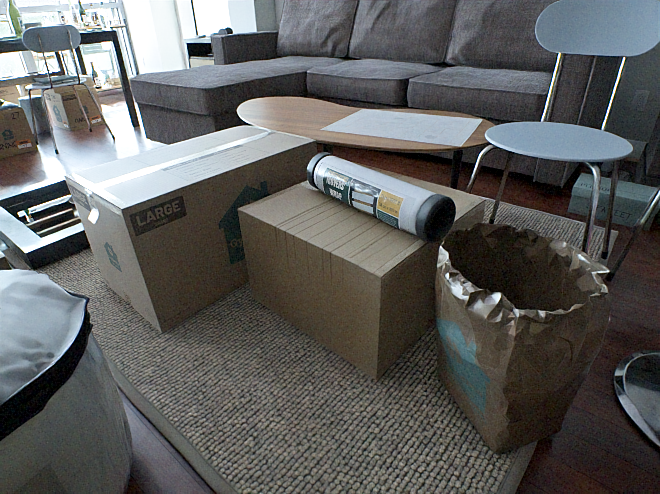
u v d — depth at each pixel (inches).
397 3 104.13
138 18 185.37
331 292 37.80
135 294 45.61
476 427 33.17
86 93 133.18
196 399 37.25
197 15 187.84
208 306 49.25
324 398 37.06
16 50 101.92
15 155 111.35
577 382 28.87
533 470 30.85
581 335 25.44
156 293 42.82
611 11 45.24
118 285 49.35
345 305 37.07
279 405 36.52
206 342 43.84
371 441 33.14
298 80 103.20
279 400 37.00
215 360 41.51
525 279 35.33
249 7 136.18
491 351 27.03
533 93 70.91
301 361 41.10
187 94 88.72
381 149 52.23
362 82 92.76
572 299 31.27
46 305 24.39
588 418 34.58
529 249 33.69
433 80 83.24
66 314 24.73
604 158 39.44
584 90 64.64
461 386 33.64
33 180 92.38
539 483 29.93
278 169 50.93
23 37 95.51
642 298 48.53
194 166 46.48
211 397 37.45
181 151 51.86
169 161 48.37
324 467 31.31
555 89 67.19
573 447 32.31
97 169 47.05
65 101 128.92
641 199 62.10
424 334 43.95
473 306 27.41
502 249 35.48
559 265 32.12
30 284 25.41
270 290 46.23
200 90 85.33
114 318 47.66
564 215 68.54
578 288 30.33
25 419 19.08
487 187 79.97
